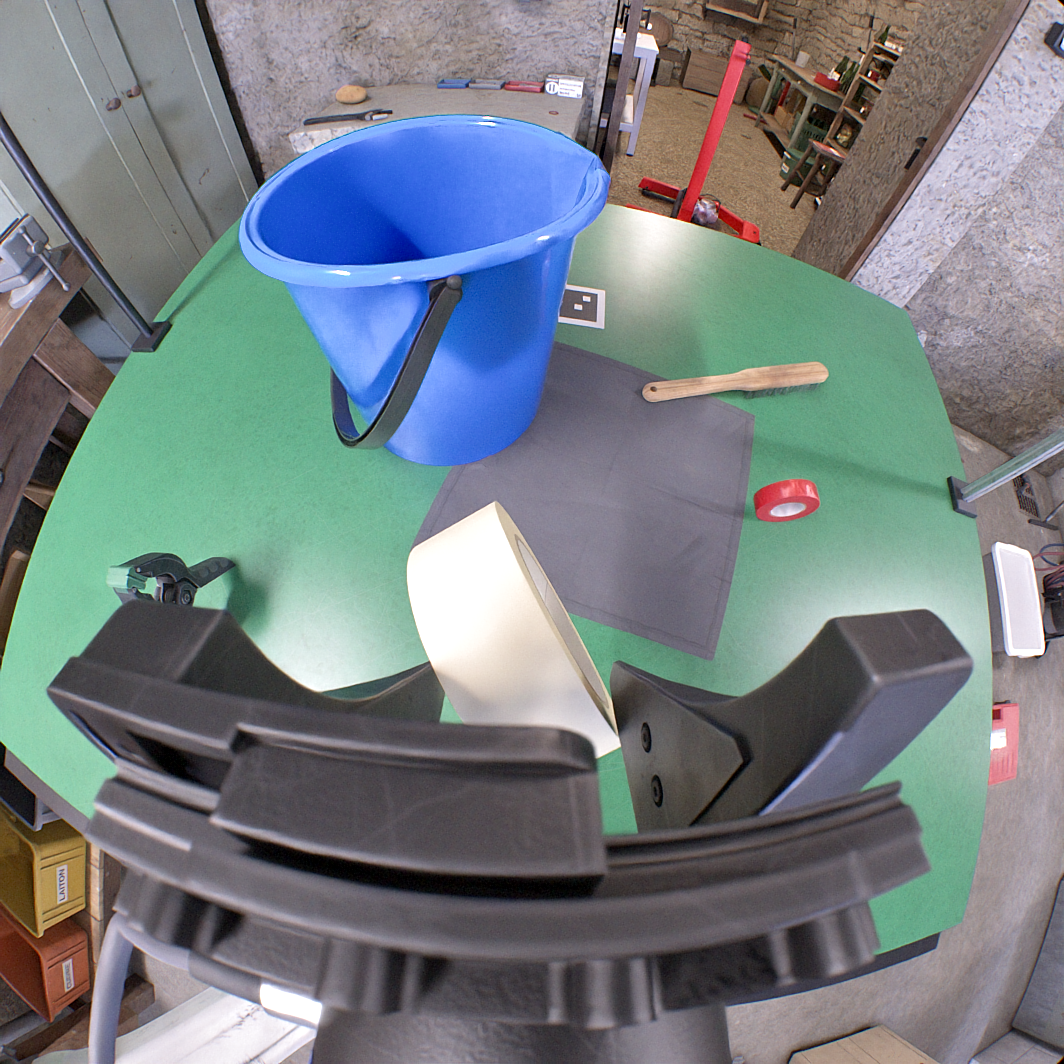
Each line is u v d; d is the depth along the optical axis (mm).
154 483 432
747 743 57
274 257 203
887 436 517
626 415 489
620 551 432
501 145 300
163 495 427
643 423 486
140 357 504
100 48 300
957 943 711
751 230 1757
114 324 764
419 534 427
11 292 376
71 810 284
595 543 433
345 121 710
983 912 744
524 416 435
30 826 454
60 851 514
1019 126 367
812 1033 655
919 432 529
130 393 479
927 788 344
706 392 488
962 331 1100
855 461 494
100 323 748
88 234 578
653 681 106
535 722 125
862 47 1518
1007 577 1045
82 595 375
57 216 261
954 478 490
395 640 391
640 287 575
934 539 462
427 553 154
